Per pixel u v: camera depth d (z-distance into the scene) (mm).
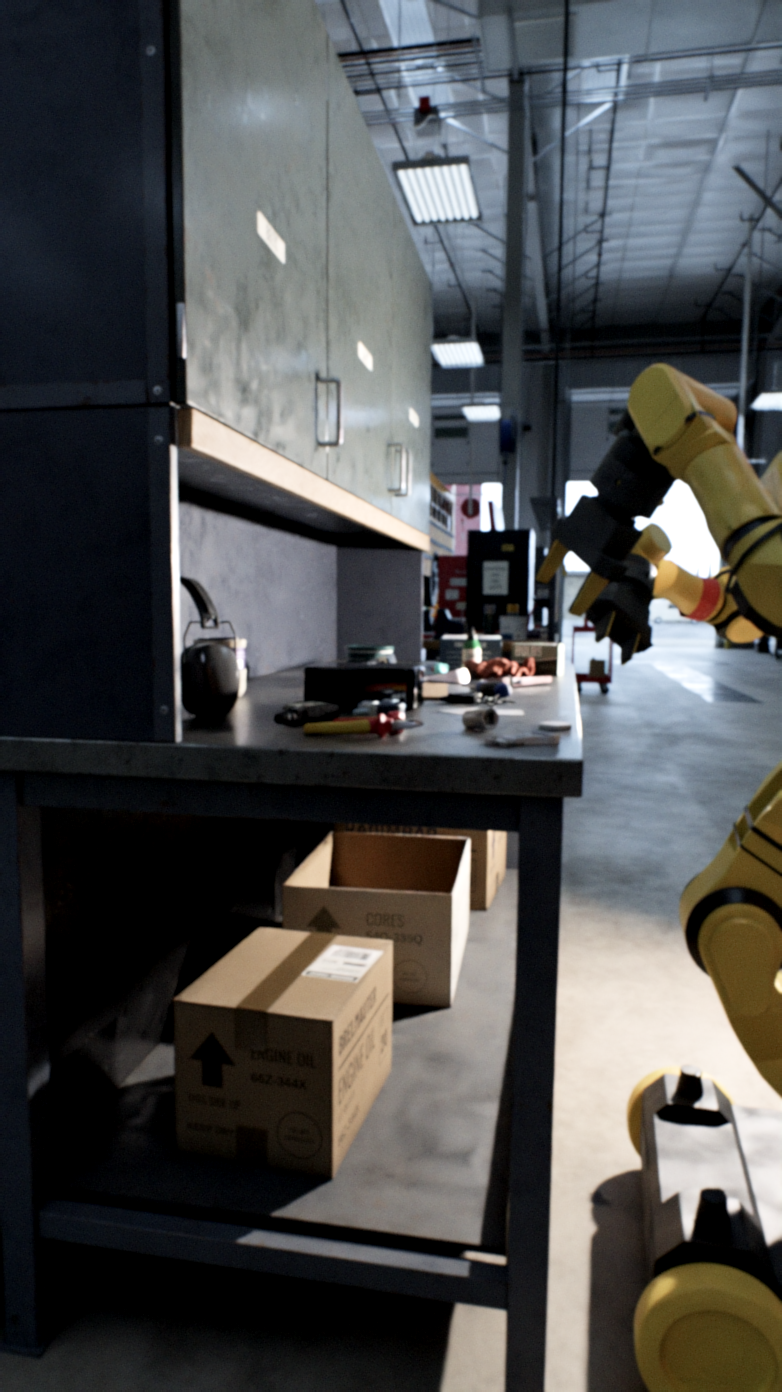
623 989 2519
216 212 1136
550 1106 1087
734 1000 1273
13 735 1152
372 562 2959
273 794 1124
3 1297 1377
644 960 2731
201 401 1108
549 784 1025
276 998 1362
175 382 1067
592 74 12825
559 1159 1734
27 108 1059
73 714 1133
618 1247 1494
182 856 1808
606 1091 1981
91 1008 1472
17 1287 1268
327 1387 1221
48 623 1126
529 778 1029
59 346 1084
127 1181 1310
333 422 1718
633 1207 1595
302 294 1501
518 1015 1082
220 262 1153
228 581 2040
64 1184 1303
